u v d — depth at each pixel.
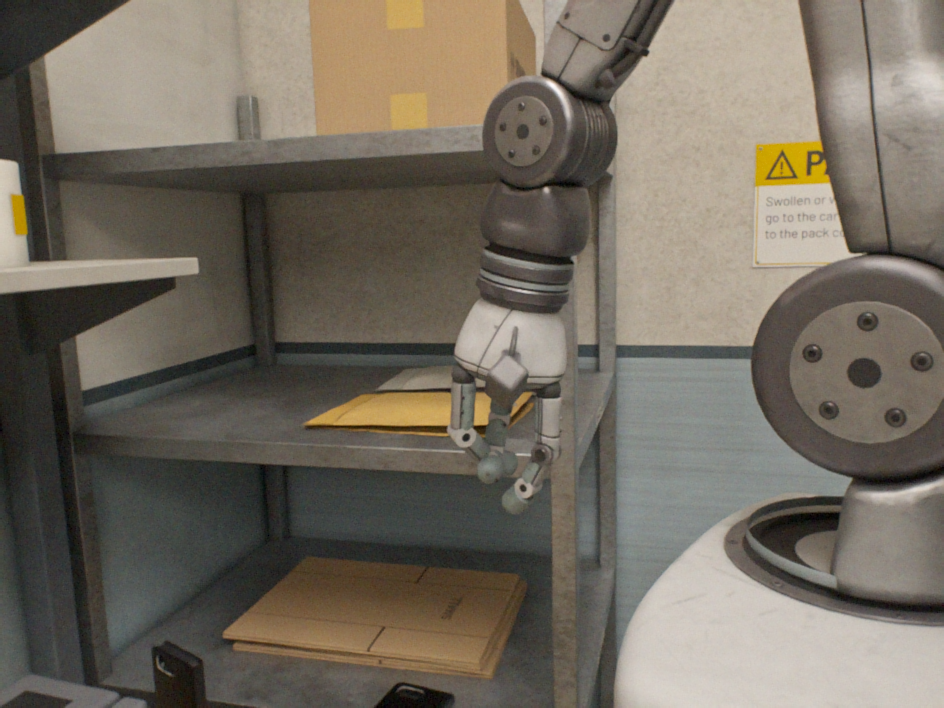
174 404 1.265
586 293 1.460
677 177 1.385
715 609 0.353
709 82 1.347
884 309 0.337
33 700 0.866
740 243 1.375
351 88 1.024
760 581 0.377
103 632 1.159
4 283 0.678
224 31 1.513
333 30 1.017
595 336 1.469
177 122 1.377
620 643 1.552
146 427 1.113
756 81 1.327
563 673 0.951
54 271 0.732
